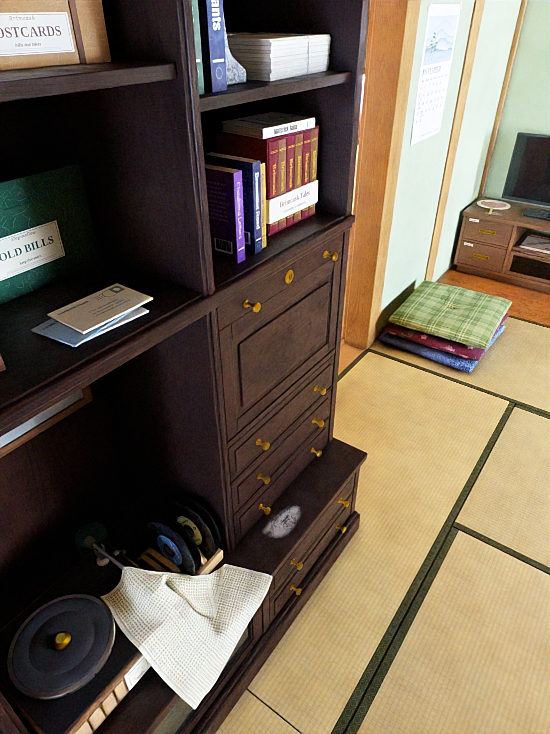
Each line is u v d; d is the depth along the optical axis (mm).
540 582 1839
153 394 1281
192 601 1288
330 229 1285
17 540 1350
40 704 1058
